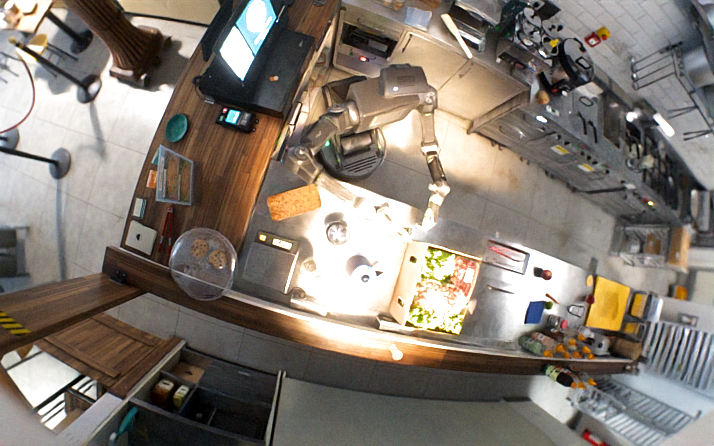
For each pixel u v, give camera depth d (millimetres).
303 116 2045
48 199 1689
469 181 2420
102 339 1393
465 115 2225
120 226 1853
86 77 1750
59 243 1711
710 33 581
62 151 1703
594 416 2174
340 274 1291
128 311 1842
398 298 1251
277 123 1203
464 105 2077
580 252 2702
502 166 2497
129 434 1032
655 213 2108
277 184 1247
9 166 1566
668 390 1776
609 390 2236
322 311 1182
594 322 1606
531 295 1500
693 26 742
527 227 2541
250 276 1154
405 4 1394
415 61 1734
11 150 1156
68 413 962
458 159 2405
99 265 1799
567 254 2655
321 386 2030
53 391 1587
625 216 2648
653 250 2312
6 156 1553
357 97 1063
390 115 1174
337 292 1286
